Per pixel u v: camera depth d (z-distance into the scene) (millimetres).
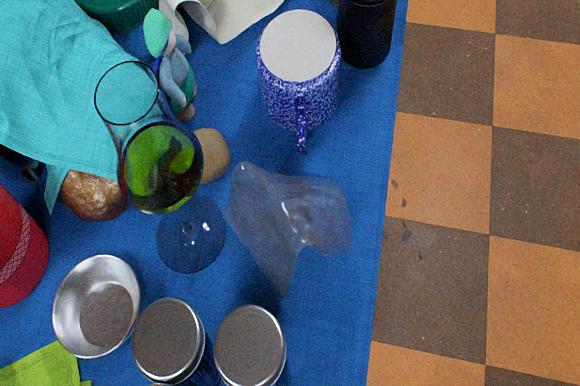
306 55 521
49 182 520
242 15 622
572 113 1639
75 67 526
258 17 618
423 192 1569
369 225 519
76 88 521
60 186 504
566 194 1538
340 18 556
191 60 610
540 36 1758
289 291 498
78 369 483
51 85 511
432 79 1720
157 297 504
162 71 512
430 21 1811
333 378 466
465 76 1716
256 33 619
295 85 514
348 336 479
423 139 1637
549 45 1742
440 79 1718
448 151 1616
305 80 510
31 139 493
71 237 534
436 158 1609
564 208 1522
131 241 528
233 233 525
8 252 463
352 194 533
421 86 1712
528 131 1625
